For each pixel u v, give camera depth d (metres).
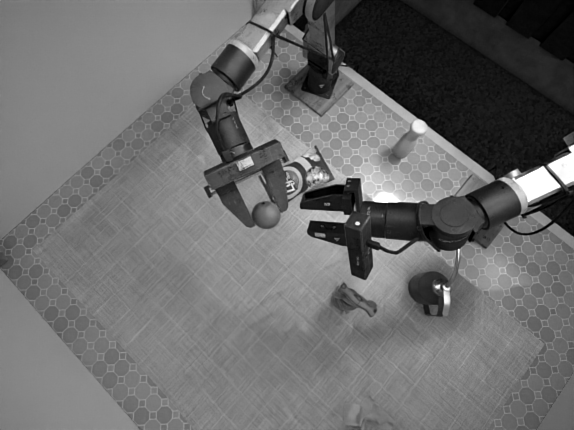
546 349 0.794
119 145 0.927
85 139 0.853
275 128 0.938
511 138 1.769
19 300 0.797
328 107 0.944
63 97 0.727
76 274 0.838
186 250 0.853
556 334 0.803
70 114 0.769
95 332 0.805
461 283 0.832
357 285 0.831
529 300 0.823
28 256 0.851
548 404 0.765
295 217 0.873
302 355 0.791
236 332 0.804
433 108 1.813
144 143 0.928
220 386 0.775
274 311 0.816
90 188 0.896
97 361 0.789
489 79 1.858
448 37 1.928
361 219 0.436
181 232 0.865
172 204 0.883
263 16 0.528
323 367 0.785
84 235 0.863
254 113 0.950
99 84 0.775
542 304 0.820
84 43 0.681
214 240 0.859
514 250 0.853
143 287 0.830
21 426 0.534
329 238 0.560
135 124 0.943
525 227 0.868
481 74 1.866
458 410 0.762
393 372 0.782
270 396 0.769
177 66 0.928
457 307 0.818
